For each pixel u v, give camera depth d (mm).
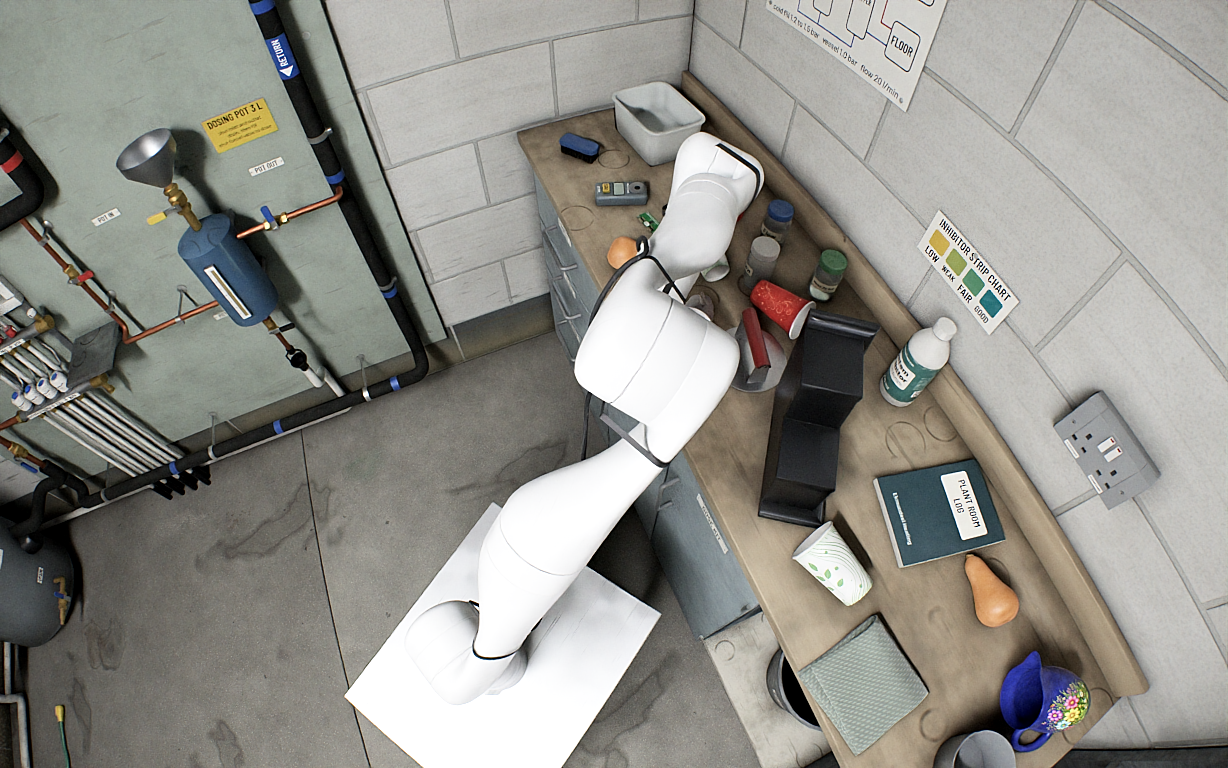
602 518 434
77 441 1450
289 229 1279
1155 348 517
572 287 1395
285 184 1177
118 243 1062
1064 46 496
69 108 783
